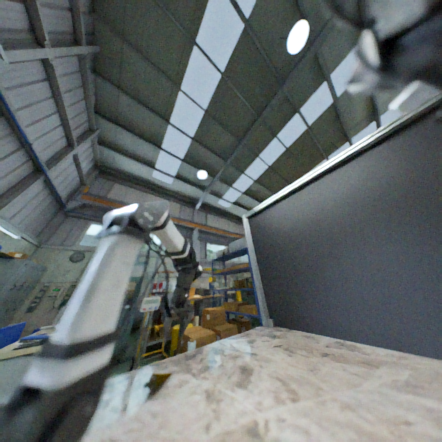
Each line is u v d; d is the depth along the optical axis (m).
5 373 0.727
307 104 4.943
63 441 0.114
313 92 4.676
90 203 4.502
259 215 1.151
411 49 0.103
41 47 2.150
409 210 0.497
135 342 2.812
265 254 0.981
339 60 4.122
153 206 0.286
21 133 2.168
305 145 6.287
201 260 6.395
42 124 2.676
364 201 0.609
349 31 3.684
